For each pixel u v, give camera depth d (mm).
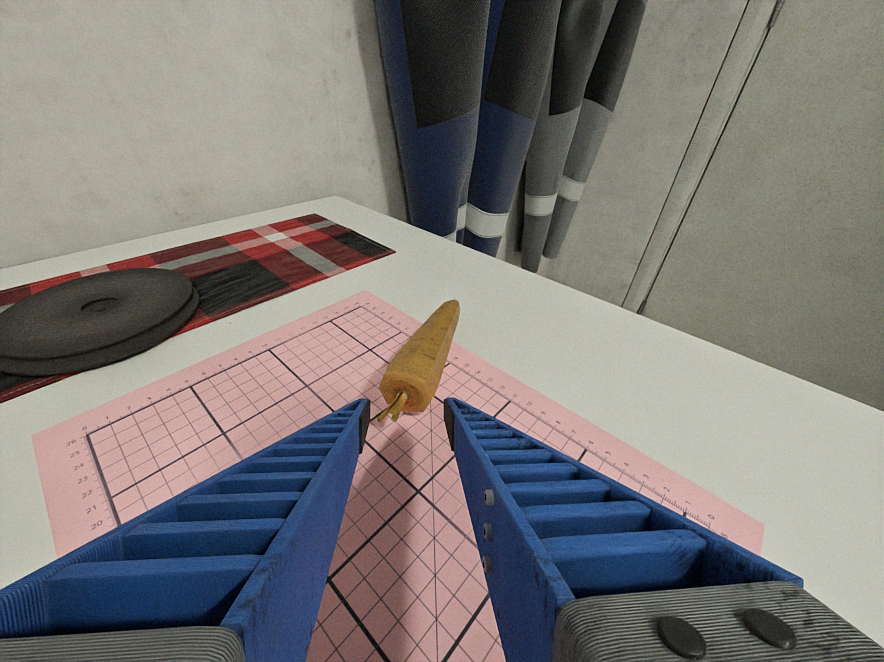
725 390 237
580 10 680
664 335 285
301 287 318
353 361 239
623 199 1085
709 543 54
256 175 456
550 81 714
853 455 199
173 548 55
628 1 735
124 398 205
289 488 75
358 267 357
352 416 126
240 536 56
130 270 314
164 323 258
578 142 889
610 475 179
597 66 798
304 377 225
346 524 155
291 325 269
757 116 829
